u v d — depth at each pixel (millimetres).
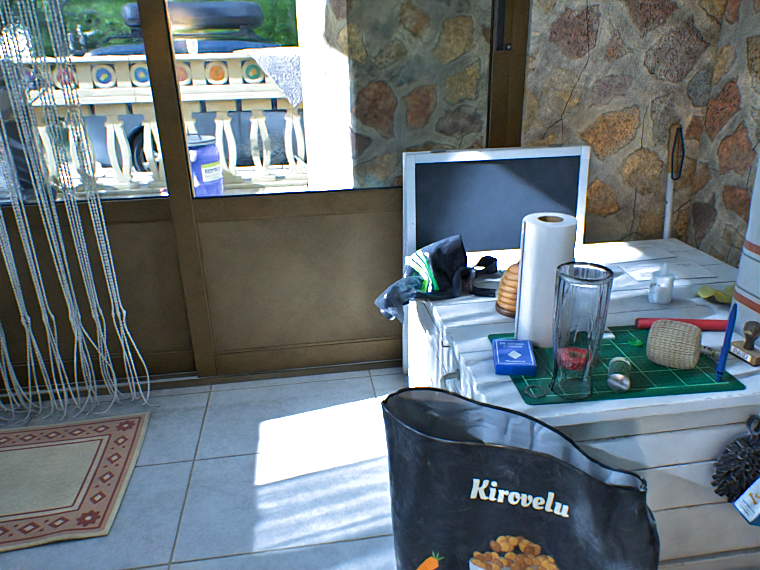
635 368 988
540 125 1692
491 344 1085
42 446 1566
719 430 952
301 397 1767
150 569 1189
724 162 1691
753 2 1542
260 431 1613
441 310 1229
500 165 1601
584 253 1546
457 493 724
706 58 1691
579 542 704
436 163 1574
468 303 1267
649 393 916
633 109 1715
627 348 1053
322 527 1283
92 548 1242
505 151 1586
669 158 1751
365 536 1256
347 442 1559
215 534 1271
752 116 1573
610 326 1143
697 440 953
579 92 1673
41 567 1199
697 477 984
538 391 929
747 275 1066
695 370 977
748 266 1061
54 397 1668
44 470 1474
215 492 1393
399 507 777
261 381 1858
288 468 1467
